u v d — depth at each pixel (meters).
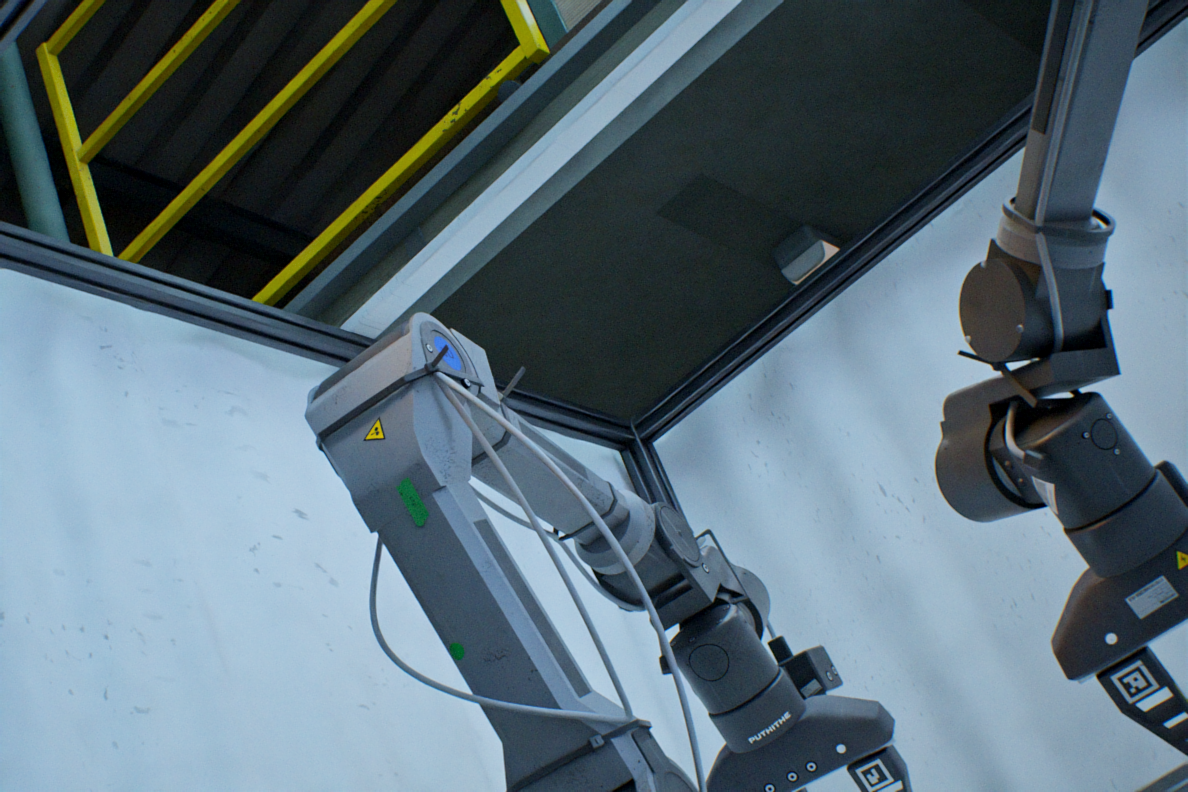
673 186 3.420
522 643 1.070
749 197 3.512
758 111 3.324
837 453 2.275
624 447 2.436
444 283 3.497
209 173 3.888
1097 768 1.994
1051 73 1.034
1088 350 1.069
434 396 1.113
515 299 3.550
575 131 1.971
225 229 7.712
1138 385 2.049
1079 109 1.033
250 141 3.838
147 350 1.962
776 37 3.185
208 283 8.209
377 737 1.832
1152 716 1.098
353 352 2.107
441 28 7.725
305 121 7.752
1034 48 3.407
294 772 1.737
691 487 2.424
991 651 2.104
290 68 7.542
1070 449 1.050
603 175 3.338
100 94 7.264
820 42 3.228
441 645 1.983
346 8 7.461
